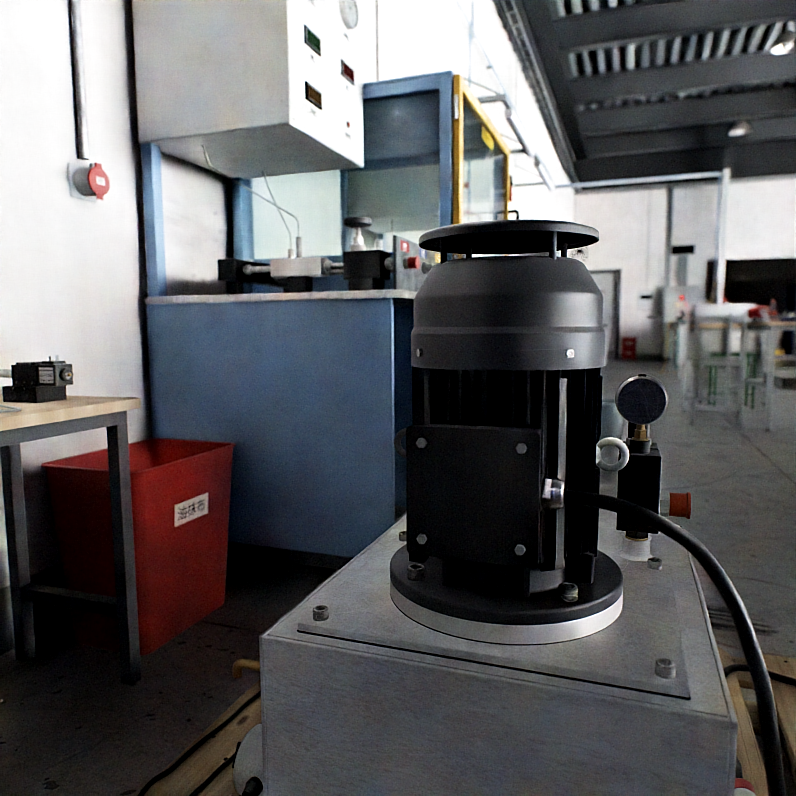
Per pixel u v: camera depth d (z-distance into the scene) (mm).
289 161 2060
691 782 501
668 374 10591
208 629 1638
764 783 900
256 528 1851
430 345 623
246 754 812
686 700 514
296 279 1794
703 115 12413
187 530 1598
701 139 14090
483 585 627
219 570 1747
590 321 608
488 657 569
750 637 494
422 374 648
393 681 582
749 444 4181
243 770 804
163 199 1987
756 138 13733
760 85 11815
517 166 7680
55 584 1652
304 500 1786
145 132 1838
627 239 15101
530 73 8057
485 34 6051
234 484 1861
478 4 5754
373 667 588
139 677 1398
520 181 8149
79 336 1700
